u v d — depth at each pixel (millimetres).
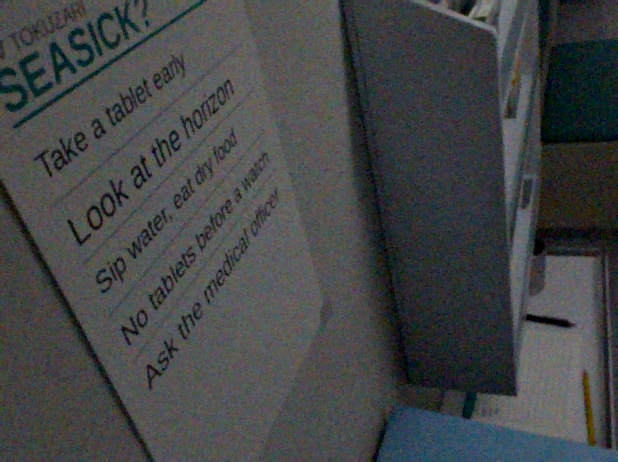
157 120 306
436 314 702
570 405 900
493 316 677
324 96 512
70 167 254
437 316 703
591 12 4905
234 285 376
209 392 352
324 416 521
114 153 278
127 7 285
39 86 239
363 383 614
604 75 2722
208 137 348
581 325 1036
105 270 274
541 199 2533
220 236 361
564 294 1105
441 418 656
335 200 538
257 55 405
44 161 242
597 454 606
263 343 412
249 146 391
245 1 390
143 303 298
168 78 314
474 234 627
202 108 342
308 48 480
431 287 683
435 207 625
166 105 312
